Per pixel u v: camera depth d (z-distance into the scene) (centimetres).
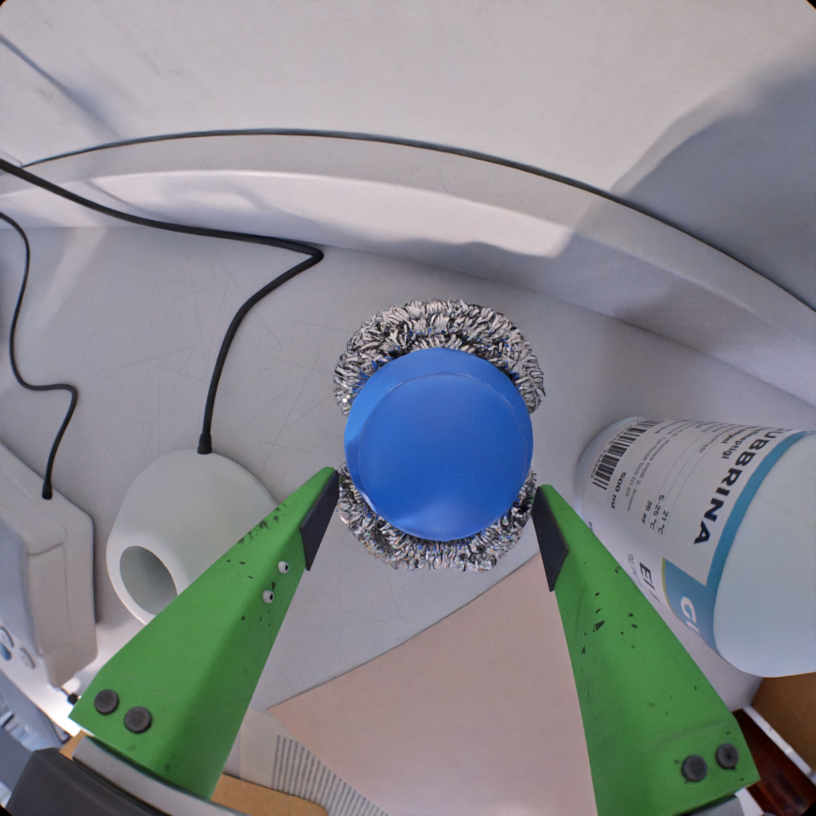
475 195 9.3
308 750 15.7
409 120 8.6
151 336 16.2
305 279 15.7
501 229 10.4
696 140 5.6
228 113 8.9
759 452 6.1
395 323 11.9
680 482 8.0
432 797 13.9
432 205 10.0
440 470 7.4
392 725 15.0
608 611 5.9
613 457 12.2
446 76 6.6
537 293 15.1
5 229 16.9
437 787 13.9
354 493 12.0
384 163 9.5
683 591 6.8
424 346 11.9
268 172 9.7
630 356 14.9
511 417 8.1
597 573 7.0
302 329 15.8
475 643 15.0
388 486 7.8
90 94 6.8
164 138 10.2
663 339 14.8
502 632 14.9
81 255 16.6
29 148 9.3
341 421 15.7
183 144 9.8
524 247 11.1
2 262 17.3
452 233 11.6
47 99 6.4
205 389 16.1
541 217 9.2
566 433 15.2
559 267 11.8
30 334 17.0
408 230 12.2
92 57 5.2
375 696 15.4
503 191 9.3
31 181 7.7
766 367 12.5
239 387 16.0
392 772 14.6
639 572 9.3
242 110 8.7
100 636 17.1
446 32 5.2
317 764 16.2
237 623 5.5
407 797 14.3
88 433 16.6
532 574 15.2
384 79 7.0
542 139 8.0
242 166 9.7
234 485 14.0
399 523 8.2
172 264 16.1
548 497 10.4
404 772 14.5
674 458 8.9
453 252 13.2
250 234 15.5
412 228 12.0
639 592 6.3
